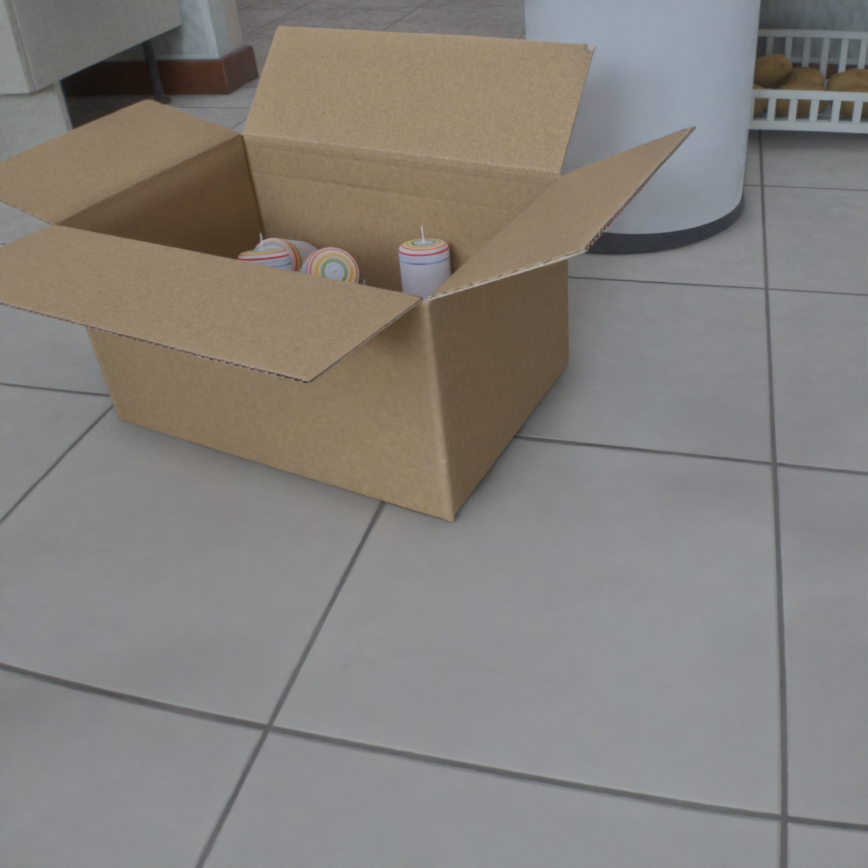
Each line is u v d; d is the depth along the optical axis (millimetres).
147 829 506
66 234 724
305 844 497
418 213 888
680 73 1021
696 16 988
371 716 569
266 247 905
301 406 723
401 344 632
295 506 746
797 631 609
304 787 529
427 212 883
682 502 725
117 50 1621
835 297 1002
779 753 531
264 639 627
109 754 550
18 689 595
